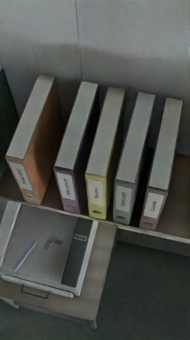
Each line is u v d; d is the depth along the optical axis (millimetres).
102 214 1303
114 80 1178
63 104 1356
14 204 1780
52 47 1113
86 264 1830
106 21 978
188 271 2471
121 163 1077
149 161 1430
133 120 1131
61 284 1654
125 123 1366
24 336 2337
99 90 1239
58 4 963
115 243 2442
